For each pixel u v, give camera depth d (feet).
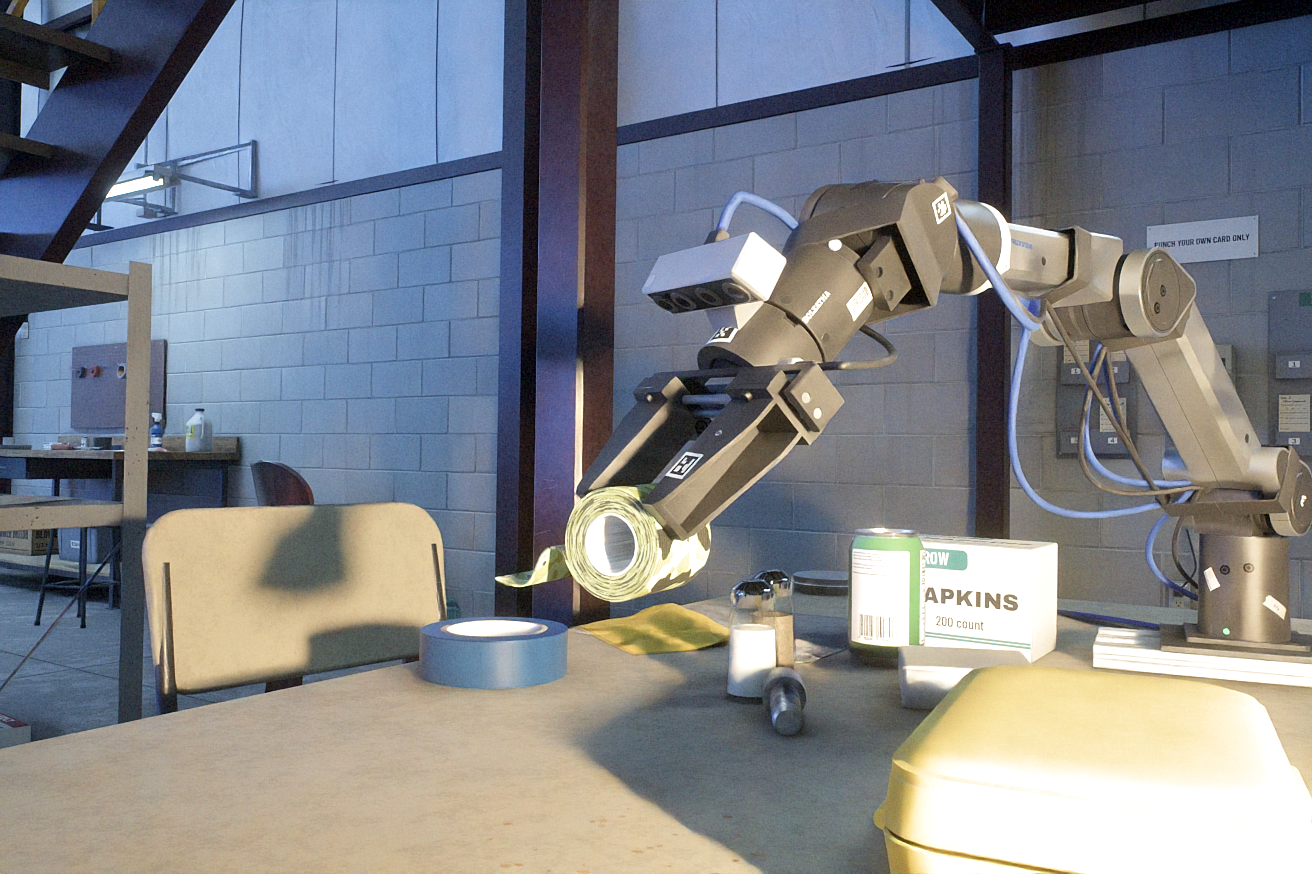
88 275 4.897
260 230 21.376
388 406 19.107
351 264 19.774
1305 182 11.179
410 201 18.915
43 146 8.178
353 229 19.767
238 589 3.818
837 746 2.114
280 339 20.922
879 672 2.848
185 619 3.652
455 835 1.595
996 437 12.324
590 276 5.620
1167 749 1.241
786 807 1.742
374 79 20.252
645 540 1.618
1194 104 11.798
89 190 7.967
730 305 1.741
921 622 2.920
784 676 2.322
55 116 8.219
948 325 13.314
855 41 14.701
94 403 24.650
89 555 21.189
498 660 2.585
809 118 14.484
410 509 4.467
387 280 19.205
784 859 1.517
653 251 15.900
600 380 5.694
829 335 1.791
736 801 1.769
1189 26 11.830
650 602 15.770
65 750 2.013
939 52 14.080
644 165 16.031
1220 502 2.843
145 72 7.511
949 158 13.363
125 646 5.034
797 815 1.704
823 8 14.941
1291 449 2.793
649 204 15.961
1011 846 1.140
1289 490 2.774
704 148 15.433
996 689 1.552
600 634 3.348
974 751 1.221
